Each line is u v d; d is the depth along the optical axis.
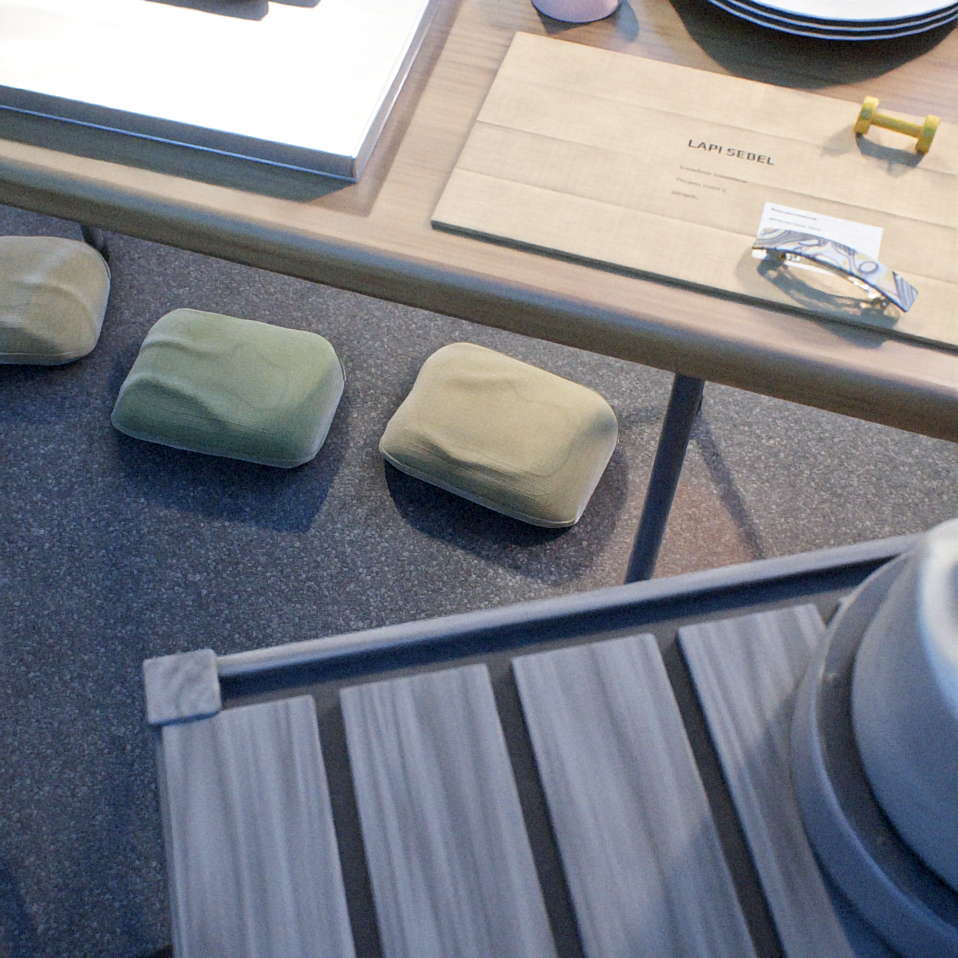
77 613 1.534
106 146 0.897
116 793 1.415
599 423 1.618
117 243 1.859
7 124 0.907
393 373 1.736
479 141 0.898
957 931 0.450
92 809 1.405
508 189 0.873
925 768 0.435
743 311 0.822
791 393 0.820
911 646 0.428
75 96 0.920
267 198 0.871
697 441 1.682
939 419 0.798
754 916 0.504
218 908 0.495
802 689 0.522
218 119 0.908
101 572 1.565
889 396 0.798
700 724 0.548
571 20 0.973
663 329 0.817
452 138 0.905
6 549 1.581
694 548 1.594
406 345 1.763
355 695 0.543
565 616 0.570
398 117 0.916
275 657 0.556
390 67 0.941
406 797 0.519
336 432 1.682
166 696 0.540
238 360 1.650
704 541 1.599
